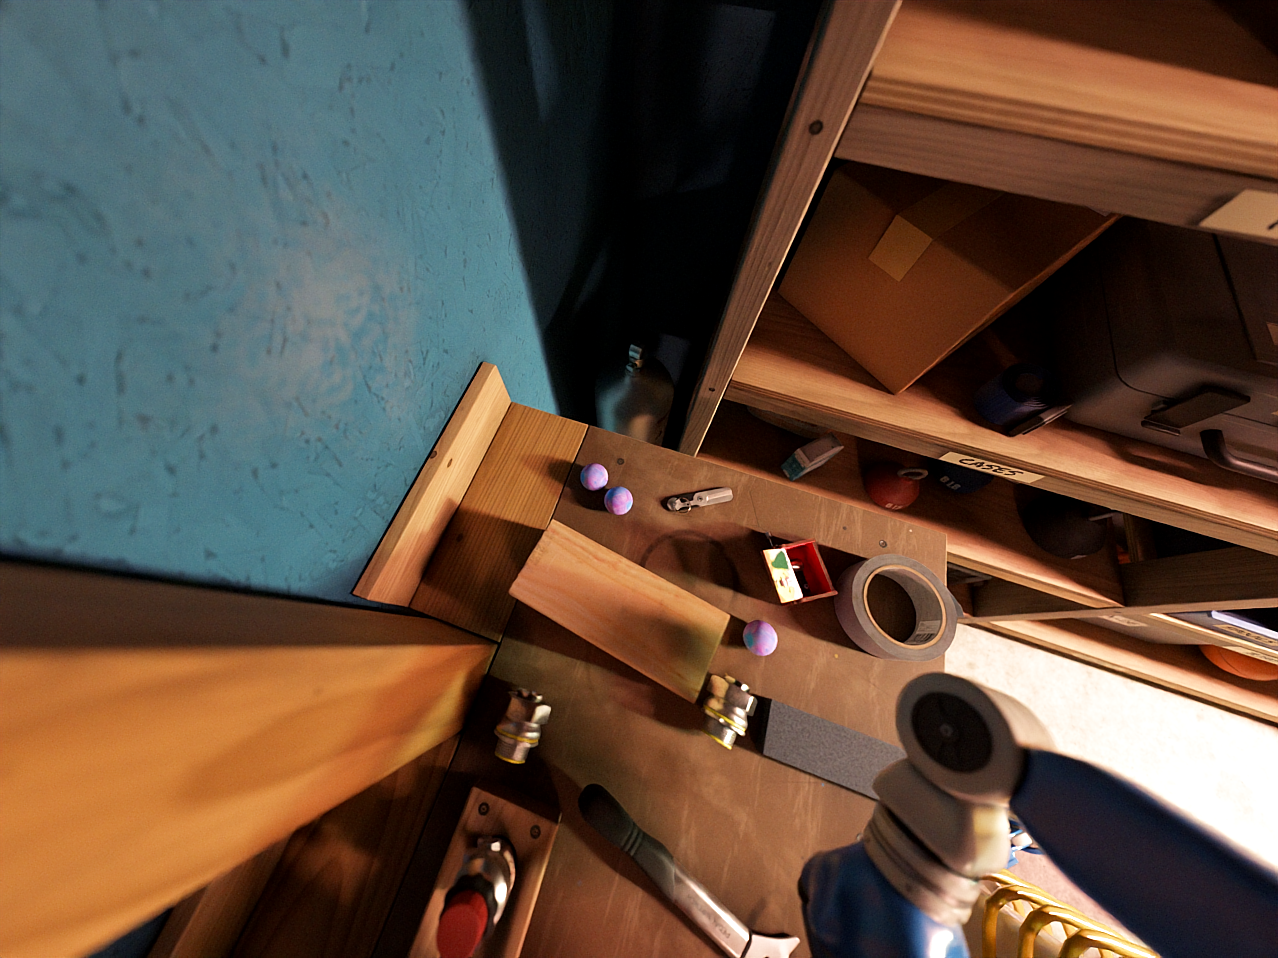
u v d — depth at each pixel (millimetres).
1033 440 582
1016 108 279
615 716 464
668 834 422
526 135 497
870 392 613
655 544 542
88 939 129
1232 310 499
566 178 637
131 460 224
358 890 405
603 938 391
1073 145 287
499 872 342
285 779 196
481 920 299
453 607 510
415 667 296
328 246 296
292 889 405
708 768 444
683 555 536
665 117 842
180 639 141
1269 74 287
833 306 612
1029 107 277
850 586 483
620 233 1022
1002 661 1272
